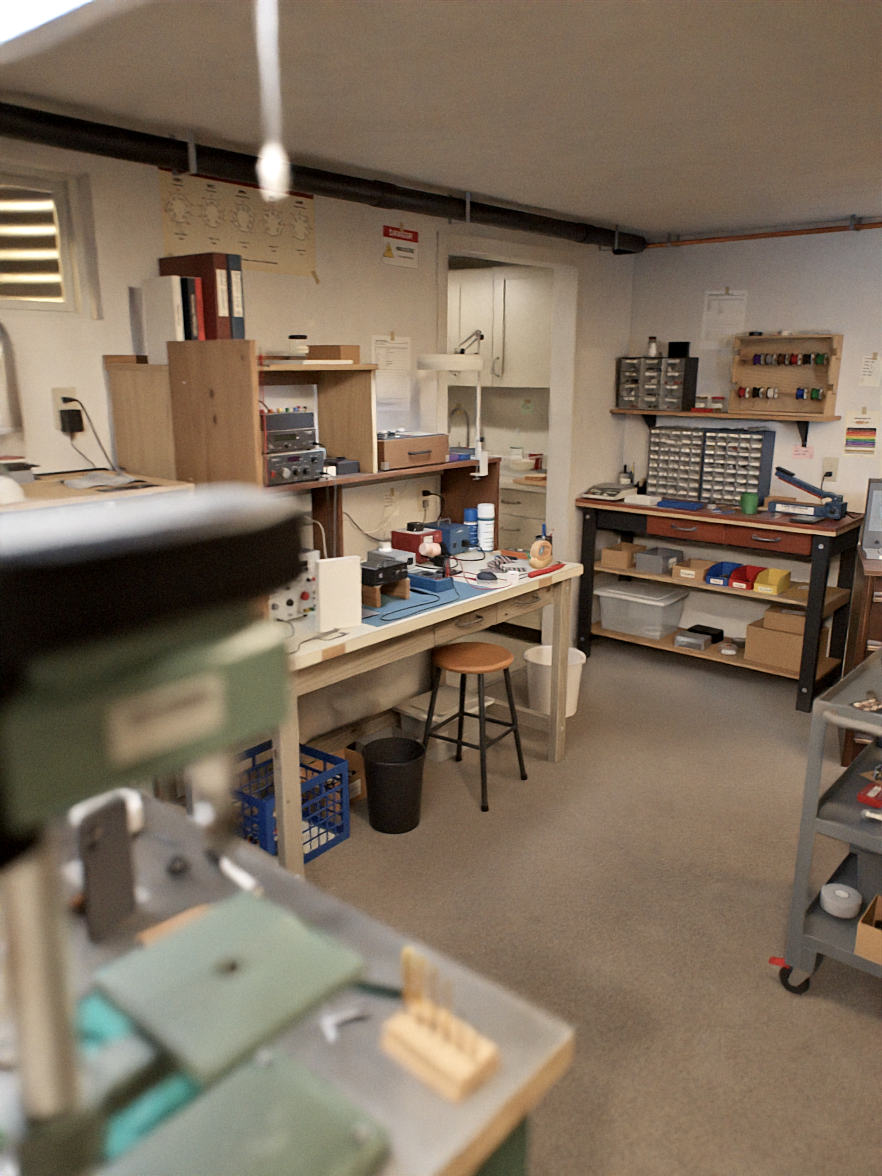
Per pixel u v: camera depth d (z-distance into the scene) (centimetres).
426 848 293.0
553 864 283.9
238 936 77.1
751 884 273.6
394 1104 86.5
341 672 257.8
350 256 318.1
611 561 467.9
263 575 61.5
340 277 316.1
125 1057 66.0
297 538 65.1
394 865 283.2
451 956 240.3
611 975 233.2
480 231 369.5
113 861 111.3
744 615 465.3
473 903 263.6
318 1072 90.3
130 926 113.4
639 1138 185.0
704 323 448.9
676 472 456.7
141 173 253.9
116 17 162.8
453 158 274.8
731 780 340.8
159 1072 66.6
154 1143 79.1
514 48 177.8
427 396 361.6
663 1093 196.2
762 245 423.9
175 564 55.5
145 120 232.6
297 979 71.8
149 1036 67.1
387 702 374.6
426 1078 88.9
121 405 252.3
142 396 244.7
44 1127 60.1
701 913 259.3
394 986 102.6
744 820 311.4
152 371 239.4
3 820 51.7
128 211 252.8
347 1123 81.0
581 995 225.9
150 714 57.9
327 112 224.0
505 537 497.0
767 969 235.8
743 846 294.8
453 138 249.9
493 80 198.1
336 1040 94.5
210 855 127.0
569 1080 199.5
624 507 442.2
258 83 200.8
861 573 350.0
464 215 332.4
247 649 63.2
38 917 56.9
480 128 239.1
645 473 486.0
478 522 357.4
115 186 248.8
